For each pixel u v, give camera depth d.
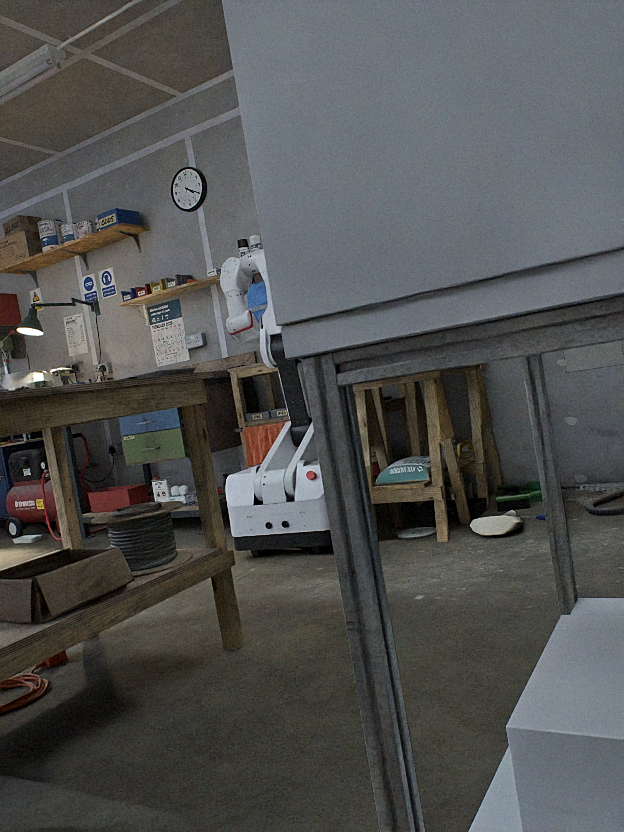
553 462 1.279
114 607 1.604
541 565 2.294
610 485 3.279
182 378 1.882
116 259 4.925
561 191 0.461
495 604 2.000
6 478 5.183
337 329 0.563
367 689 0.603
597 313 0.474
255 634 2.084
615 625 0.836
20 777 1.445
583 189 0.455
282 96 0.556
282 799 1.212
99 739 1.560
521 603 1.974
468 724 1.360
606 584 2.013
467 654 1.688
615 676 0.710
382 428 3.598
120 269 4.917
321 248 0.555
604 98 0.442
